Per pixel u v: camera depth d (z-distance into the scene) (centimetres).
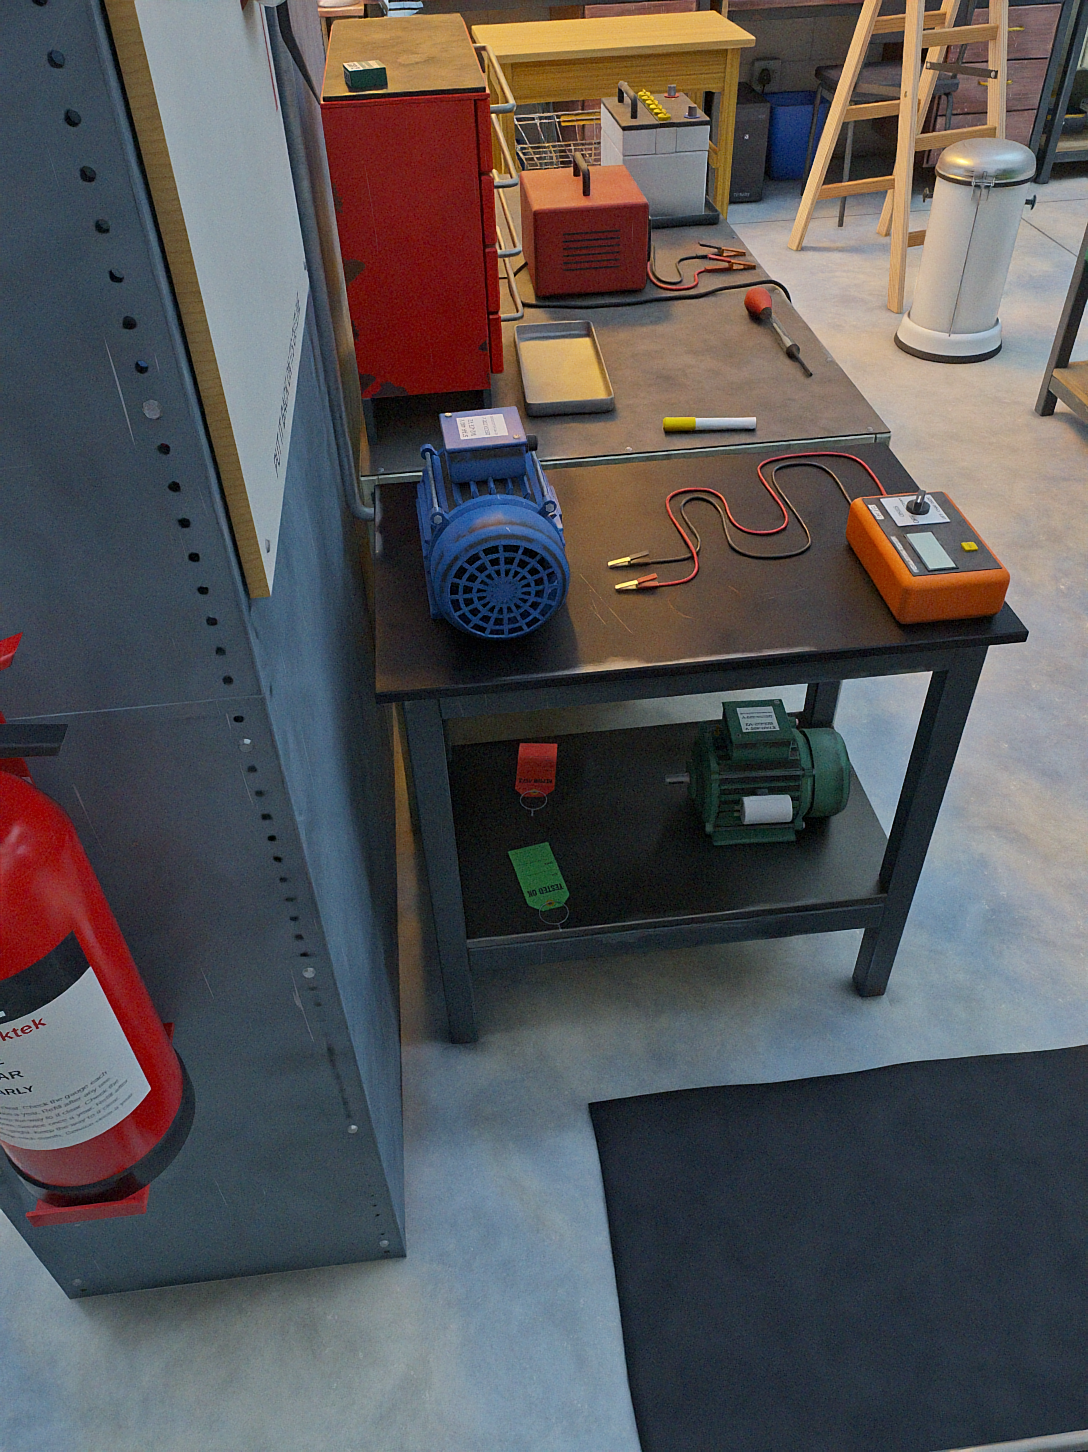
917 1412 124.9
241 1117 115.0
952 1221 140.9
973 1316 132.3
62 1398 129.4
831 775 153.6
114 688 77.2
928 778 136.5
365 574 184.3
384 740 190.3
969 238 315.5
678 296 194.7
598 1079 158.3
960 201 311.2
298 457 112.7
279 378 90.9
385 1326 134.2
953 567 118.0
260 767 83.5
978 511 271.3
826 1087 155.6
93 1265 132.8
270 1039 106.6
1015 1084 154.9
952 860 187.0
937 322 333.5
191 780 83.6
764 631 120.9
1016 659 227.2
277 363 90.6
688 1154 148.8
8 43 52.1
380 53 146.5
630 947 152.4
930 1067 157.4
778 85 482.2
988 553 120.0
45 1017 74.8
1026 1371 127.7
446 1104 156.2
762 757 152.0
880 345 348.1
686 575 129.7
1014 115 439.9
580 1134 152.1
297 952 98.4
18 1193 120.1
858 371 334.2
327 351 135.7
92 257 58.6
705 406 162.9
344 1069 111.3
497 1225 143.0
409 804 192.8
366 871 139.6
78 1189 87.5
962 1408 125.1
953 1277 135.8
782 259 409.5
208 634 75.1
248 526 72.2
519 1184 147.0
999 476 283.8
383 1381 129.7
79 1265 132.4
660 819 163.5
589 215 187.8
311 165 158.5
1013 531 263.9
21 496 67.1
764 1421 124.8
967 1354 129.2
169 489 68.9
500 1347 132.0
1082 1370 127.6
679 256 211.8
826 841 159.1
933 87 378.1
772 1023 164.3
